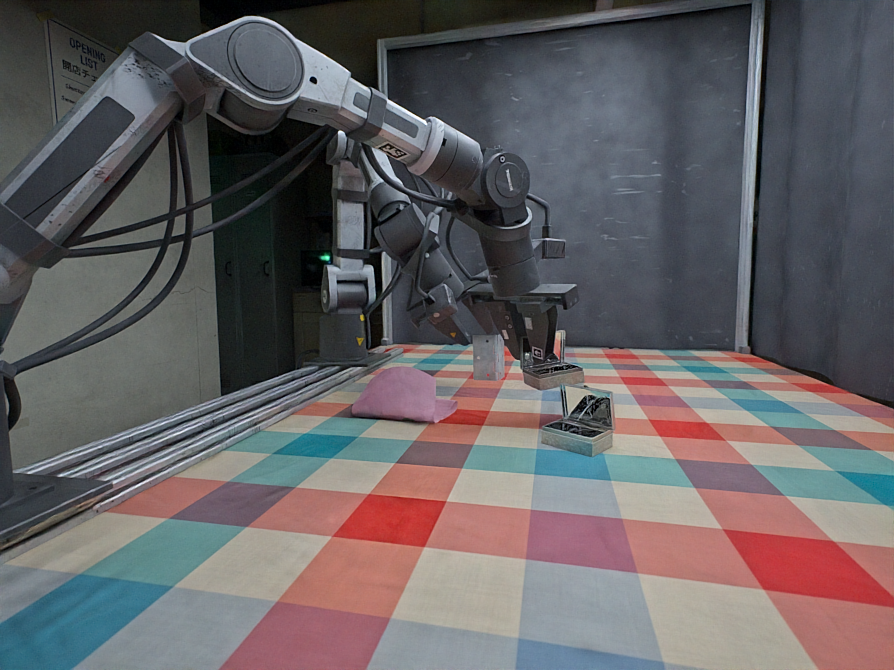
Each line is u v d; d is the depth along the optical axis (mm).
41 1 1139
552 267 1239
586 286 1230
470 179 490
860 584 282
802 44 921
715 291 1172
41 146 316
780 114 1021
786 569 295
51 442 1163
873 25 715
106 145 332
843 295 765
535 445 511
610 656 228
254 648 235
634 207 1176
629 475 433
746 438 531
